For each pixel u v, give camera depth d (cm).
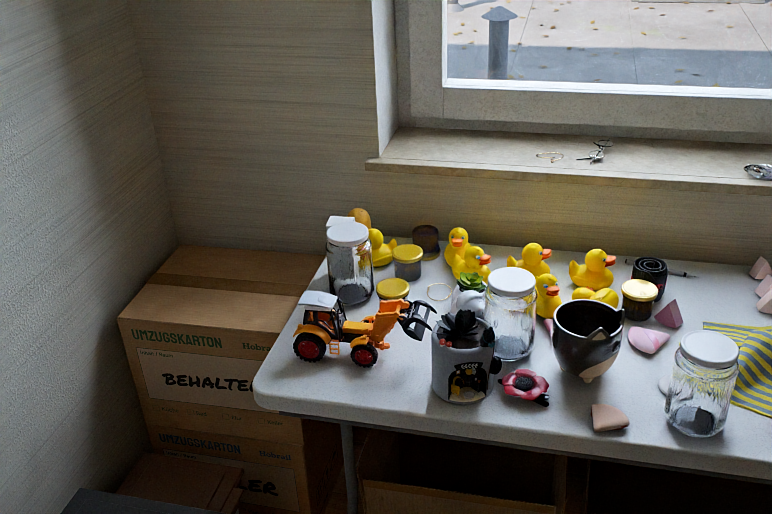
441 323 130.3
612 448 123.8
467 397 131.3
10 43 139.5
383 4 170.2
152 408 186.8
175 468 181.3
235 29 171.2
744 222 165.9
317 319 141.0
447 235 185.5
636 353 141.8
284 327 153.9
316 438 192.1
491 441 132.2
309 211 191.6
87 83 162.5
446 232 185.2
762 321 148.4
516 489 194.7
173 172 195.4
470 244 178.8
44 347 156.3
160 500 173.1
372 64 167.7
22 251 147.4
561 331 130.0
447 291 162.3
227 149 187.9
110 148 172.7
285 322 168.9
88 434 174.0
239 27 170.7
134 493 175.2
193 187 196.3
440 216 183.3
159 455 185.9
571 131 185.3
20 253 146.9
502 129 189.3
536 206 175.8
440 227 184.8
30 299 150.8
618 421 124.1
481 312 142.7
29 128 146.3
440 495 153.4
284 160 185.7
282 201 192.0
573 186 171.1
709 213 166.8
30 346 152.1
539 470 189.5
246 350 170.1
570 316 138.3
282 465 186.8
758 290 155.3
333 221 162.8
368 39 165.0
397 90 190.7
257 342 168.1
